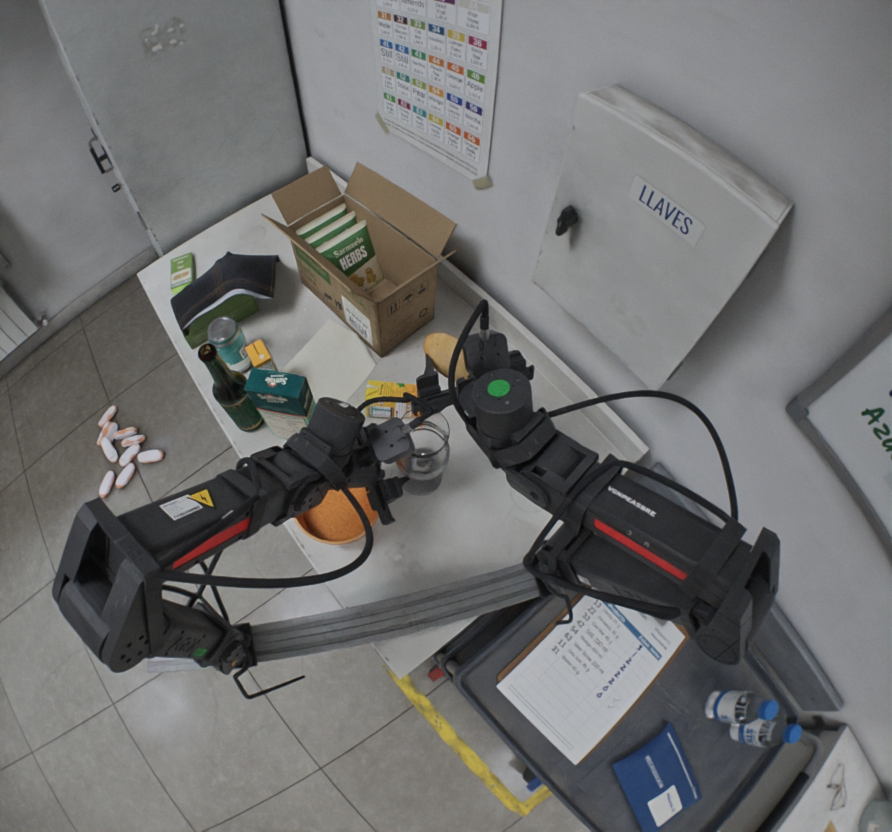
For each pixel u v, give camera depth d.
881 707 0.351
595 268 0.518
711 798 0.483
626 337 0.540
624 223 0.438
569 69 0.435
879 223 0.224
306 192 0.843
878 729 0.354
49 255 1.861
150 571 0.271
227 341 0.797
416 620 0.647
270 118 0.994
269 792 1.195
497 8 0.438
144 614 0.292
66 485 1.752
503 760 1.225
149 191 0.931
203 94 0.833
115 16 0.563
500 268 0.824
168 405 1.911
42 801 1.069
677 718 0.577
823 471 0.415
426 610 0.648
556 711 0.611
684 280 0.412
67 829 1.022
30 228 1.683
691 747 0.544
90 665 1.393
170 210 1.010
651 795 0.497
